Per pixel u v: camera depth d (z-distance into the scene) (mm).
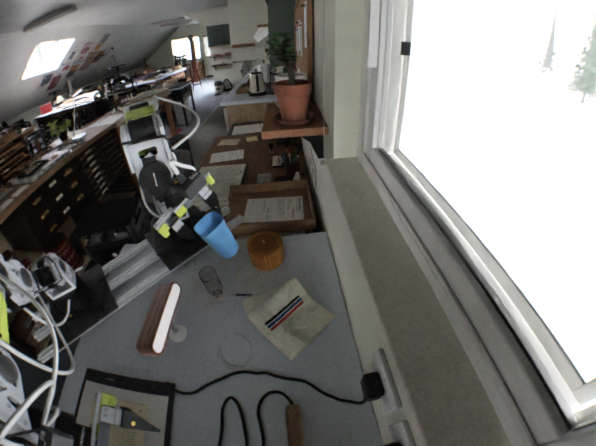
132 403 261
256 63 5020
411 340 201
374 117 422
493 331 158
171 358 371
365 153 493
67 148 1330
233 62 4836
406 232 316
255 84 2170
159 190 355
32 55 2459
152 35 7288
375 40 355
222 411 297
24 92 2886
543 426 82
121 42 5672
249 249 588
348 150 527
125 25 5039
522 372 118
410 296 246
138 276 537
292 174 1245
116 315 422
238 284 562
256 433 275
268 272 601
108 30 4475
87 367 289
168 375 338
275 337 443
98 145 1614
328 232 716
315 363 404
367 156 478
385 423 264
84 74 5078
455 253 230
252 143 1653
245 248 669
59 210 1114
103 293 435
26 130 2087
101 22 3750
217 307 498
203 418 281
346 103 474
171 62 9553
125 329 399
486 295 183
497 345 150
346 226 357
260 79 2173
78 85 5201
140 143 357
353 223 352
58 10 1896
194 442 238
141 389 292
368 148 468
